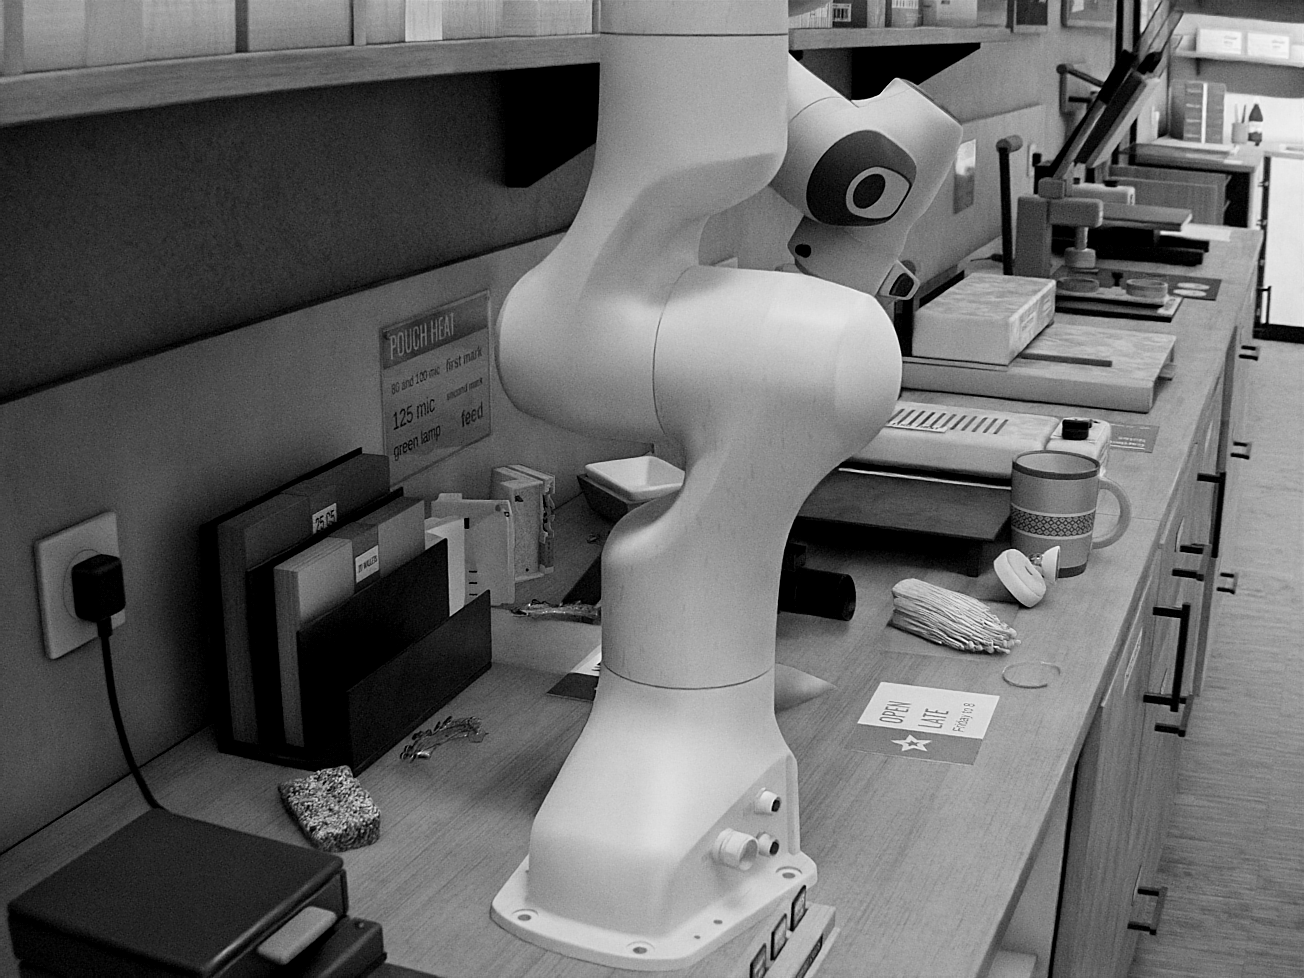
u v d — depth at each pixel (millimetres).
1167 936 2703
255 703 1244
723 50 942
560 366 1023
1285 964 2593
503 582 1583
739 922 1031
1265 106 8053
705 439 998
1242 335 3495
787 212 2561
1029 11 4287
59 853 1100
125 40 813
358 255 1487
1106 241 3874
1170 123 7938
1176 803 3183
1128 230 3854
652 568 1030
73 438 1133
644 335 999
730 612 1037
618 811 1023
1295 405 6496
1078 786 1477
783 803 1095
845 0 2054
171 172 1224
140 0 819
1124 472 2072
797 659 1476
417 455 1594
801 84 1375
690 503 1010
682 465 2000
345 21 1009
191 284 1266
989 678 1435
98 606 1129
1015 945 1526
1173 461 2126
